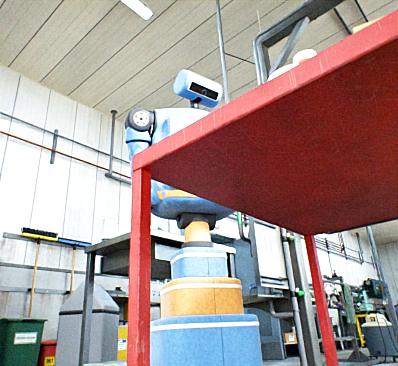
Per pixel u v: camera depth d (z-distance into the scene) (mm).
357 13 3901
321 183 867
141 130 1384
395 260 14028
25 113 4398
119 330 3966
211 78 4772
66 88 4824
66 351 2575
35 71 4497
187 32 4035
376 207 1058
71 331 2626
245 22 3944
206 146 674
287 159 739
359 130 645
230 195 914
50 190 4330
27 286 3780
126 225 5055
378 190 929
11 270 3709
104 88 4860
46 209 4214
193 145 668
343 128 636
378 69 496
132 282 660
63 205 4400
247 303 2495
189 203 1274
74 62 4384
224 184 846
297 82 526
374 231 12642
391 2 3789
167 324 1083
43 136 4489
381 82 522
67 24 3858
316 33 4136
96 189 4855
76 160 4754
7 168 4012
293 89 529
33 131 4404
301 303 2237
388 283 13973
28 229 3887
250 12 3824
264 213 1062
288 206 1014
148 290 660
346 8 3834
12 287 3653
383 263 14289
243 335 1101
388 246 14336
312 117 599
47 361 3321
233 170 777
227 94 2772
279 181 844
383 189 924
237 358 1065
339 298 9871
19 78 4486
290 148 696
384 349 4514
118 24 3889
